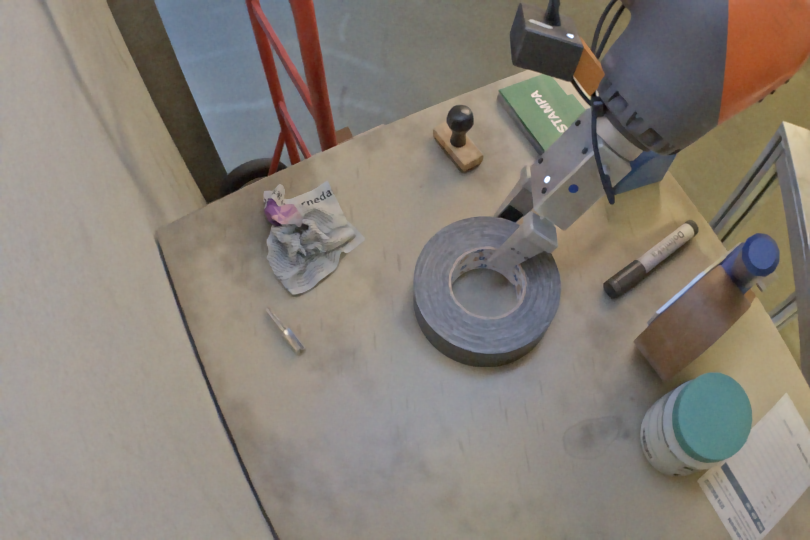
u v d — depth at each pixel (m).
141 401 0.339
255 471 0.516
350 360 0.558
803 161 0.697
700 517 0.486
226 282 0.593
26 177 0.282
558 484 0.507
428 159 0.649
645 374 0.546
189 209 1.104
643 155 0.576
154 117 1.124
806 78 1.855
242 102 1.776
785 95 1.804
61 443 0.205
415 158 0.649
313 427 0.533
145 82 1.167
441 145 0.655
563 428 0.528
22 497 0.153
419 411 0.538
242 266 0.600
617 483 0.505
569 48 0.400
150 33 1.066
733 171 1.655
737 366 0.545
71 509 0.185
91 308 0.320
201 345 0.566
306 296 0.585
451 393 0.544
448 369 0.553
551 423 0.530
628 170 0.462
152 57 1.121
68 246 0.320
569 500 0.501
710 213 1.593
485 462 0.518
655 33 0.383
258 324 0.574
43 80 0.372
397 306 0.580
